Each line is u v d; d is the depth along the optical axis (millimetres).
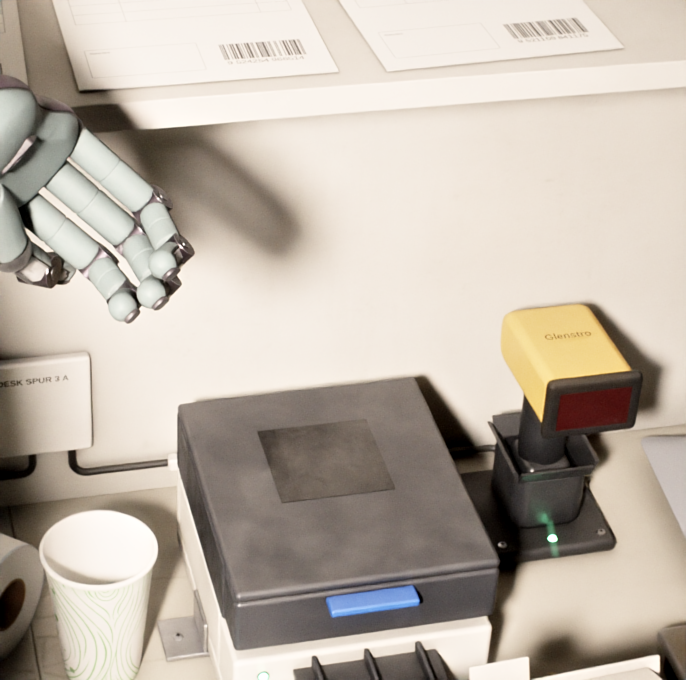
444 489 1376
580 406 1404
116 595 1326
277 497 1360
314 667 1319
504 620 1468
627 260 1558
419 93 1138
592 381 1396
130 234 963
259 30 1169
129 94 1102
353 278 1502
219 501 1354
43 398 1482
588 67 1157
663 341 1616
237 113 1115
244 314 1496
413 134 1442
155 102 1098
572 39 1181
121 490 1564
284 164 1430
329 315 1517
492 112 1448
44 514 1539
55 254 987
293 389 1549
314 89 1119
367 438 1418
